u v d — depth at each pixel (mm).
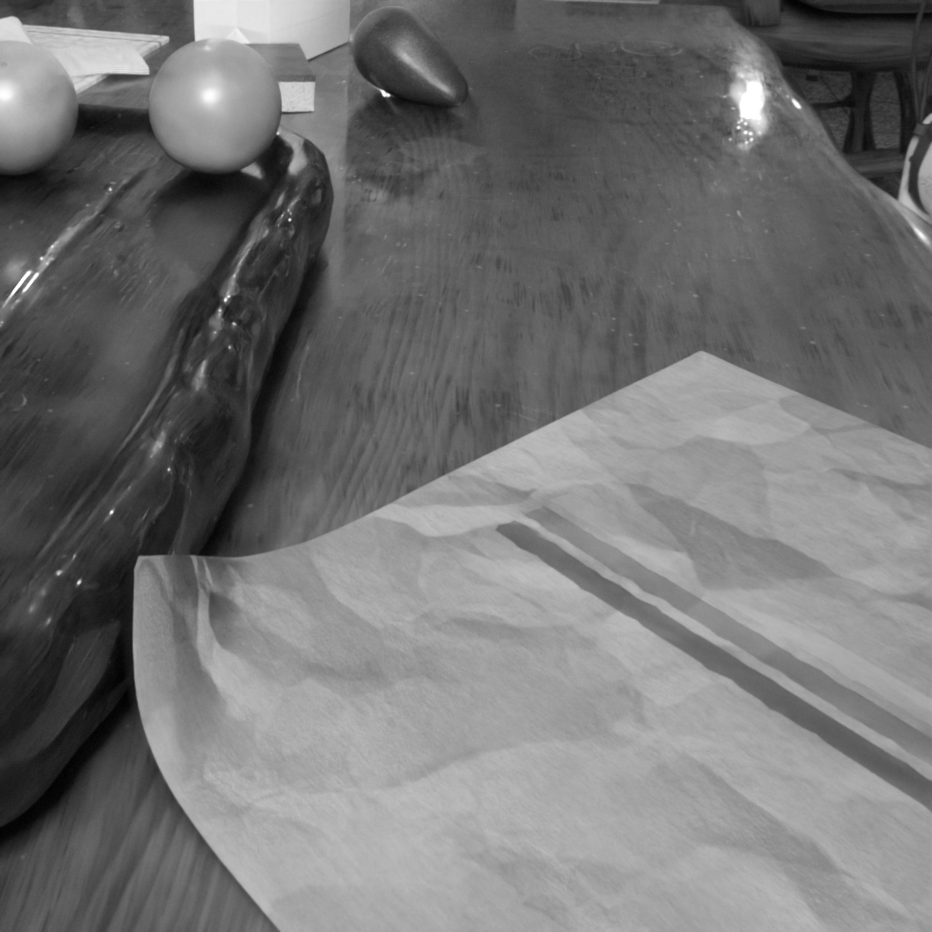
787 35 2360
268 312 552
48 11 1331
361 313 648
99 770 369
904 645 409
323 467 516
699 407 551
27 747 327
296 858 338
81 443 454
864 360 592
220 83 672
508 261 706
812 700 388
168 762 360
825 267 691
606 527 471
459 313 646
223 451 451
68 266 601
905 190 1278
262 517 484
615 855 337
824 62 2315
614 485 496
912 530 466
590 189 810
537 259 708
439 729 380
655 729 378
